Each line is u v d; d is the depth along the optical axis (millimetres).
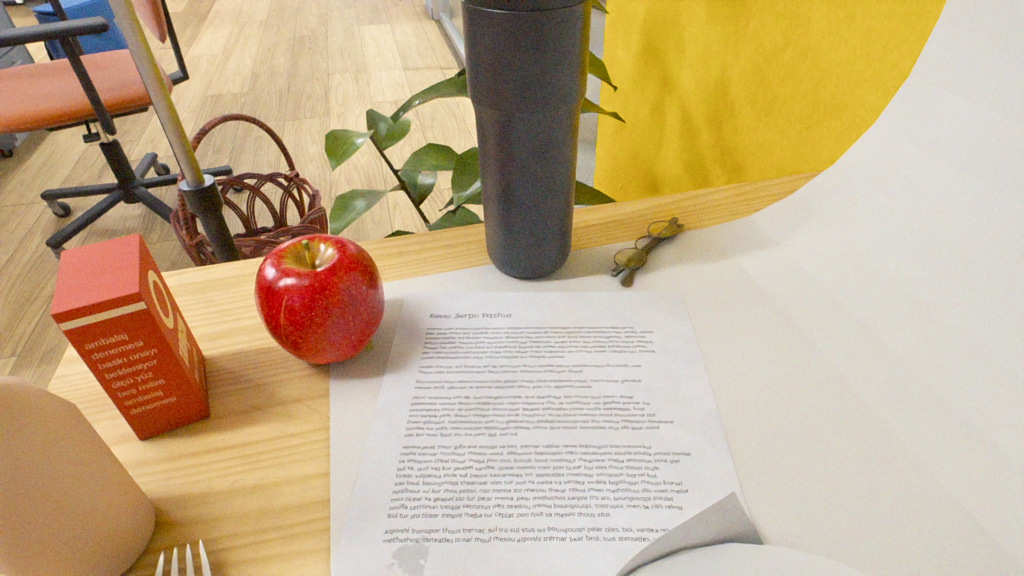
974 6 426
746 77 725
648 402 374
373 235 1873
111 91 1593
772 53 672
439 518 316
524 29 341
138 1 1611
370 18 3803
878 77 538
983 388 361
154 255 1812
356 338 380
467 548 303
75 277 319
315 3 4115
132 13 529
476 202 1007
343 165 2246
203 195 633
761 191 578
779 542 303
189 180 628
